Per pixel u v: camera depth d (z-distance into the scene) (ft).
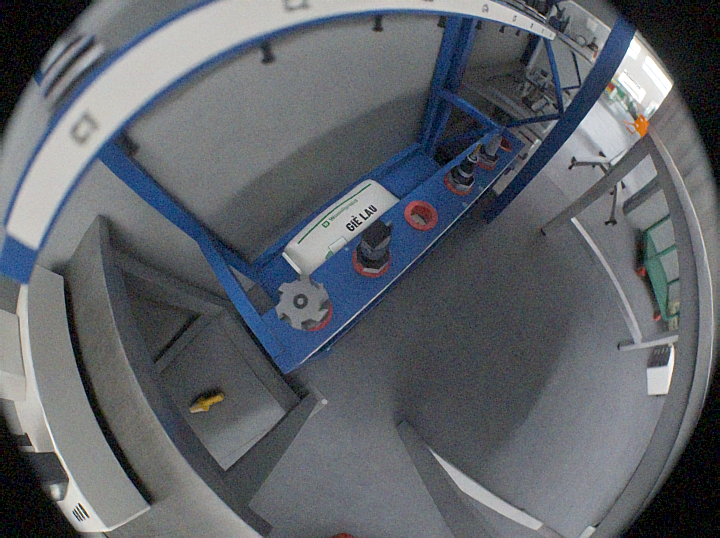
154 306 1.764
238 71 0.900
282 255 2.481
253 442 1.922
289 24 0.213
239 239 2.169
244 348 2.221
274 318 1.351
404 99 2.141
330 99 1.568
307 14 0.209
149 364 0.771
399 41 1.340
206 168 1.305
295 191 2.261
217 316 2.318
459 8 0.296
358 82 1.571
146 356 0.785
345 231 2.185
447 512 0.781
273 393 2.092
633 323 2.024
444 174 1.650
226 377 2.123
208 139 1.145
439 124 2.727
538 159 1.892
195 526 0.369
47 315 0.409
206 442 1.878
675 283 1.962
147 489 0.396
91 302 0.628
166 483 0.429
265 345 1.319
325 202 2.847
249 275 2.532
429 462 1.400
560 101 1.199
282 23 0.204
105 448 0.377
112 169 0.656
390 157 3.064
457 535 0.561
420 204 1.550
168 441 0.492
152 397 0.571
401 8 0.264
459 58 1.676
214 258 1.482
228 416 1.995
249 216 2.036
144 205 1.086
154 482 0.419
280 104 1.318
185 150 1.073
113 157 0.620
